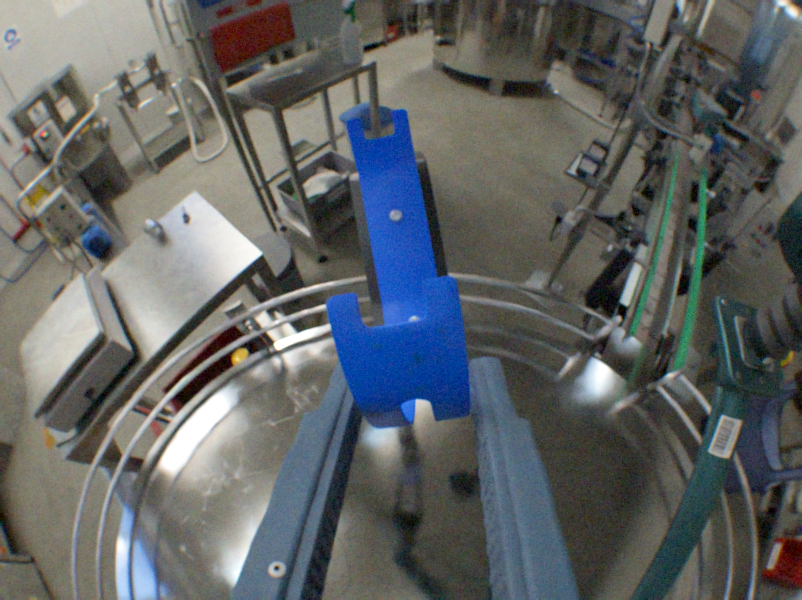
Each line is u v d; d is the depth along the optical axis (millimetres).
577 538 335
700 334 1383
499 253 1650
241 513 357
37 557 651
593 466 386
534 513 60
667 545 132
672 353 468
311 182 1597
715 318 134
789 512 628
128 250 602
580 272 1591
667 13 396
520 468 72
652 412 418
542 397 443
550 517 59
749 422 827
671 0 365
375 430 425
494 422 89
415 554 338
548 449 404
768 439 765
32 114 1010
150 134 2406
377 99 1222
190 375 423
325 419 89
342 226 1751
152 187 2060
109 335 408
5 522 673
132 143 2298
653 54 1754
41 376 332
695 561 277
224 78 2153
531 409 435
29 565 556
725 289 1537
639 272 567
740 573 670
